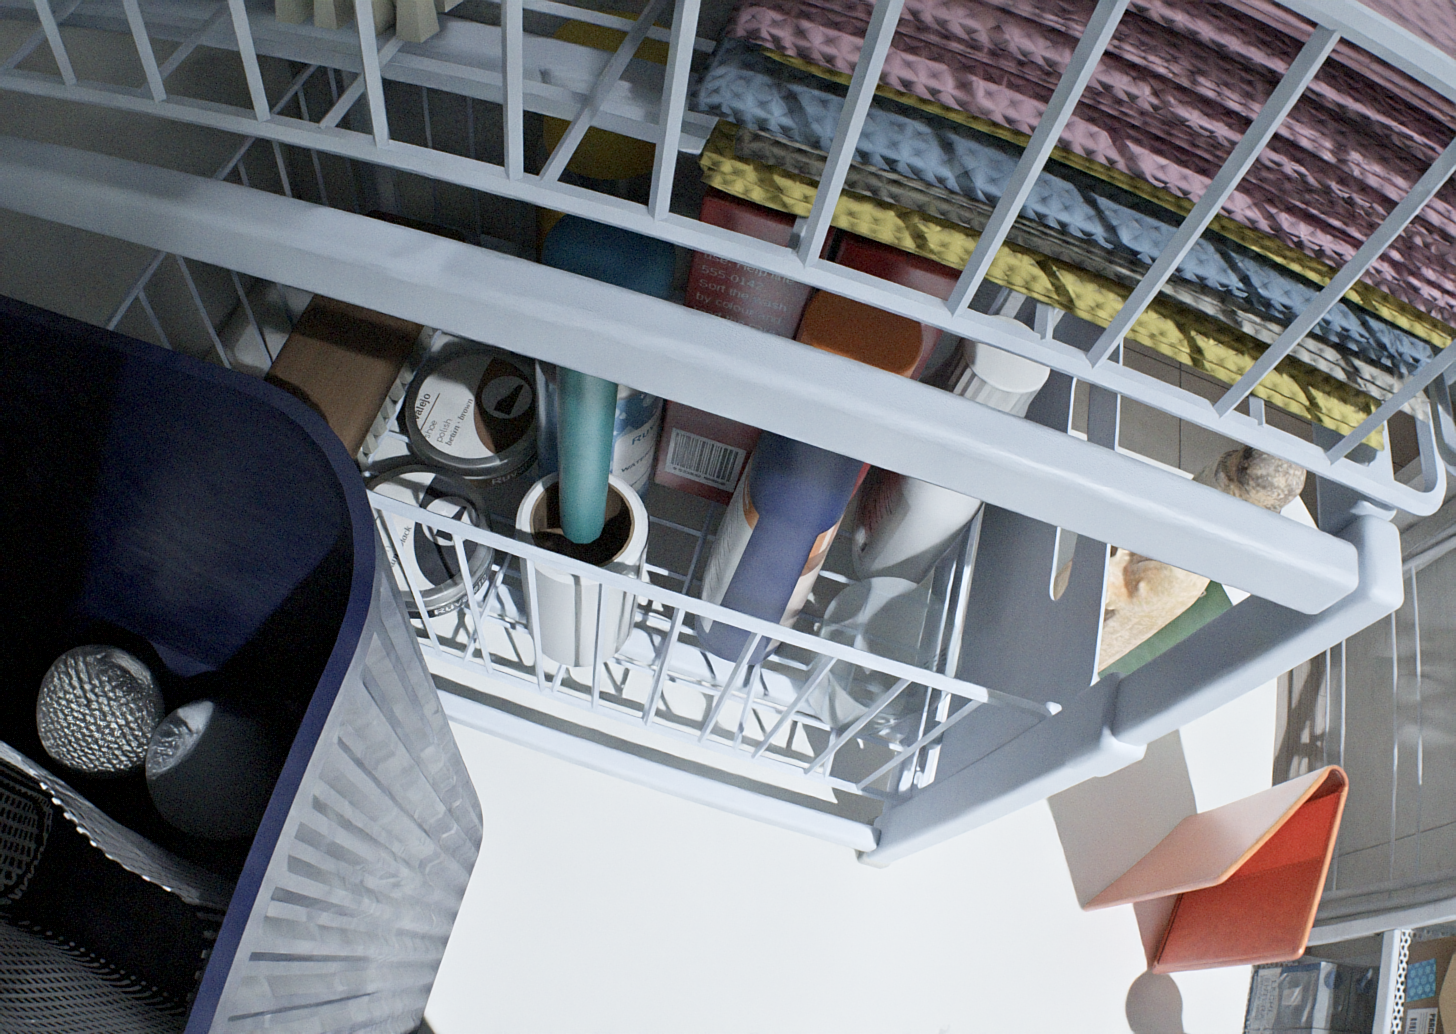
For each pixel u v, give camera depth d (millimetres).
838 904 437
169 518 260
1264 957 351
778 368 151
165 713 421
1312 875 353
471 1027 387
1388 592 149
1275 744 1526
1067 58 117
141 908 377
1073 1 114
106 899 375
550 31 437
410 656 219
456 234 476
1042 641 342
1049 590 352
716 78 137
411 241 152
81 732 354
